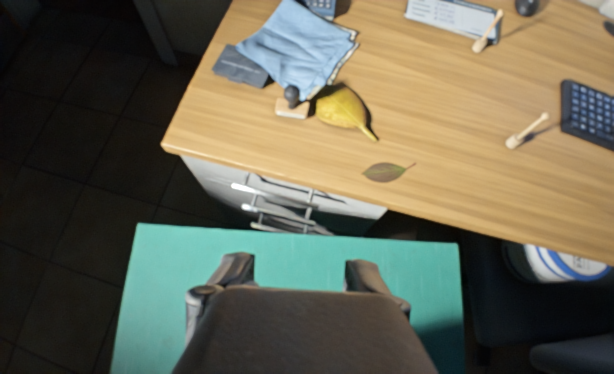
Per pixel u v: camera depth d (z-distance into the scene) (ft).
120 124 4.741
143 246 1.812
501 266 2.681
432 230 4.362
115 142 4.638
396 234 4.326
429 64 2.269
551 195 1.959
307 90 2.131
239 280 0.375
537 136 2.104
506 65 2.304
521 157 2.043
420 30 2.379
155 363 1.606
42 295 3.864
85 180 4.422
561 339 2.660
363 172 1.962
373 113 2.110
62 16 5.481
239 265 0.412
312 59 2.208
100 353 3.675
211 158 1.977
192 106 2.079
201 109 2.073
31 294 3.858
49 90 4.918
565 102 2.164
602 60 2.393
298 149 2.001
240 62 2.145
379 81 2.200
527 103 2.194
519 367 3.785
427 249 1.867
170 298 1.722
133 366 1.595
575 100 2.157
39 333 3.702
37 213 4.227
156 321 1.678
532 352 2.072
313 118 2.081
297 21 2.290
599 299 2.599
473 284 2.693
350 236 3.077
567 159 2.054
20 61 5.112
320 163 1.974
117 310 3.858
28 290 3.873
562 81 2.236
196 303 0.319
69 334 3.725
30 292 3.866
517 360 3.814
